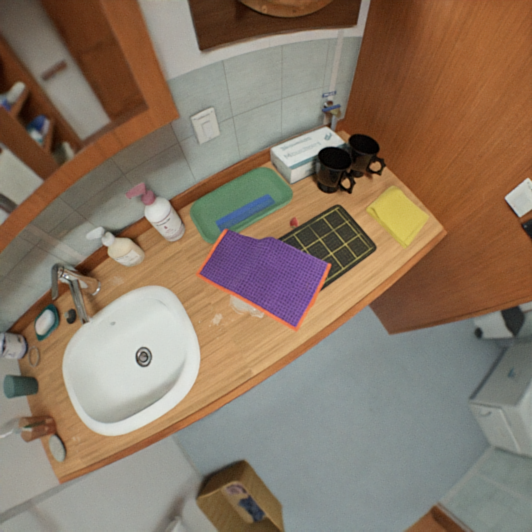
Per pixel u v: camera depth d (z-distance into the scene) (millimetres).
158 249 592
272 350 501
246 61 370
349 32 391
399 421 1127
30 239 368
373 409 1165
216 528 740
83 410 441
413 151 544
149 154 438
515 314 995
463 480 904
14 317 466
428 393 1169
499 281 481
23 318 485
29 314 495
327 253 571
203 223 606
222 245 575
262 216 594
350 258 565
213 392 472
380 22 342
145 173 472
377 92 513
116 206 489
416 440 1074
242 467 1006
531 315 954
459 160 432
